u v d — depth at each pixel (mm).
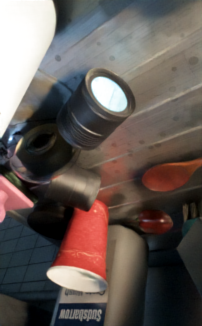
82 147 277
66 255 377
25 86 186
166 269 557
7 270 926
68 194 350
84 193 351
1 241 1056
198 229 69
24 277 851
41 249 878
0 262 979
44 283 782
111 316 392
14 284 861
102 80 258
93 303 411
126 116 247
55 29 229
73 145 276
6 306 533
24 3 181
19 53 170
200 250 65
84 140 268
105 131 260
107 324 386
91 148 282
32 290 796
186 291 511
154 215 399
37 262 853
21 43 172
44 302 741
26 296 734
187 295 506
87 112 245
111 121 246
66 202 359
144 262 474
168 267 557
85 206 358
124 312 404
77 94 250
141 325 424
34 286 801
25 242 955
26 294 737
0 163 331
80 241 387
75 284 420
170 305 514
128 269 438
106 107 244
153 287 553
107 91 255
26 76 182
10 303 540
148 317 526
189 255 67
